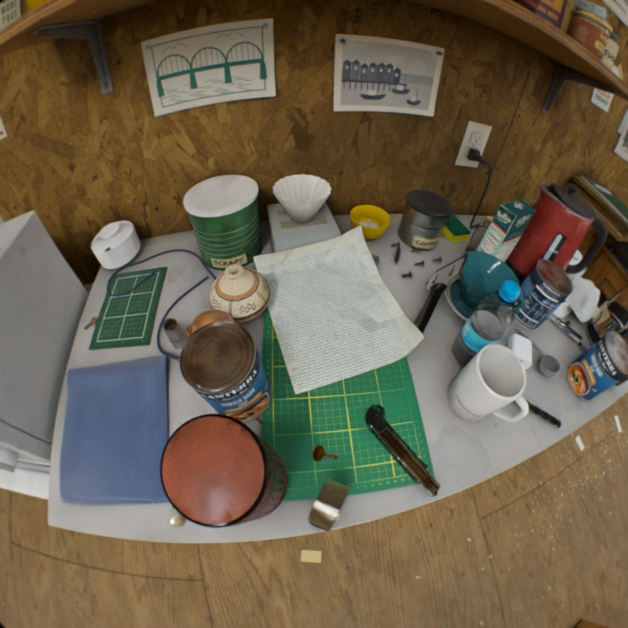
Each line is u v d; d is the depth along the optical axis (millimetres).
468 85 423
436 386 405
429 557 876
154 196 503
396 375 410
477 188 646
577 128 492
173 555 804
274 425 355
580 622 498
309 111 444
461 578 804
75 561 654
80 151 367
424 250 588
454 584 790
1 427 202
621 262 777
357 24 321
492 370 378
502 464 332
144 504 271
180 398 366
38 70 209
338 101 433
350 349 431
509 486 1049
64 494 243
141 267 512
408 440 352
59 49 203
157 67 308
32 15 79
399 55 372
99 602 569
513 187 654
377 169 571
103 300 456
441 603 740
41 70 212
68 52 216
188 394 371
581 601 590
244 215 449
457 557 866
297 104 429
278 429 352
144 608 620
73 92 276
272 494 219
